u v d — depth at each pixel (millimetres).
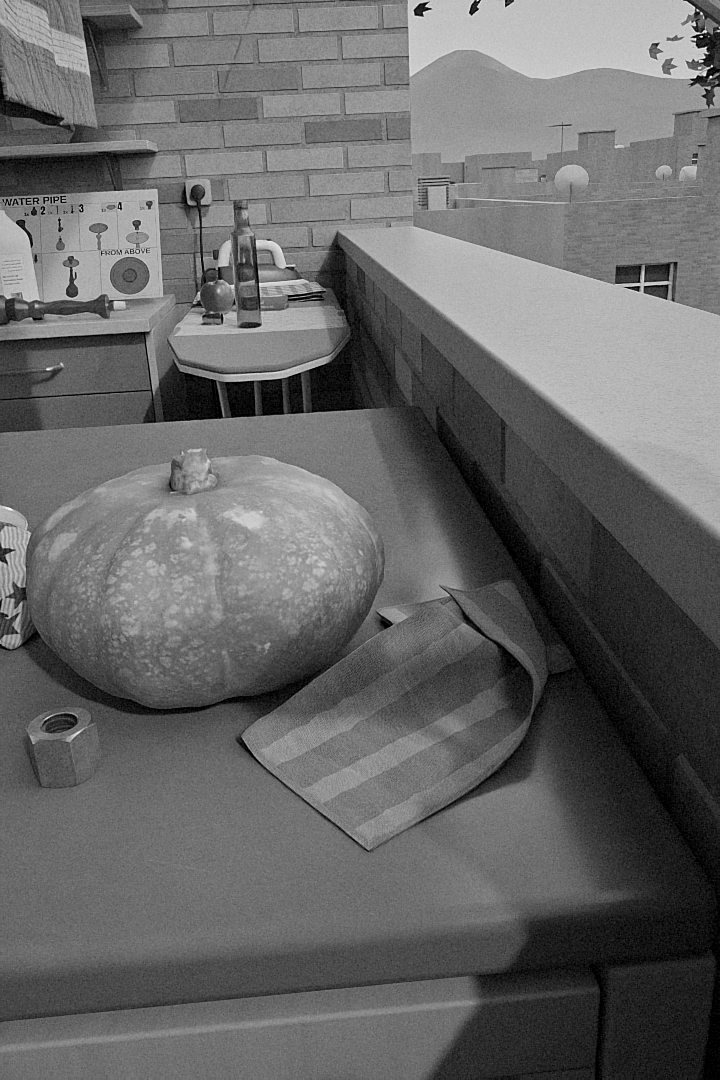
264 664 412
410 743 407
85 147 2309
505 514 715
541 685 426
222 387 1825
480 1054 337
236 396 2765
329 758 401
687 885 322
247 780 391
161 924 316
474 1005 329
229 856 347
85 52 1253
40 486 811
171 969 309
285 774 392
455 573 587
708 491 348
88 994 311
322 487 464
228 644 404
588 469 440
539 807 365
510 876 330
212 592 399
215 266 2624
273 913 319
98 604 406
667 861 333
